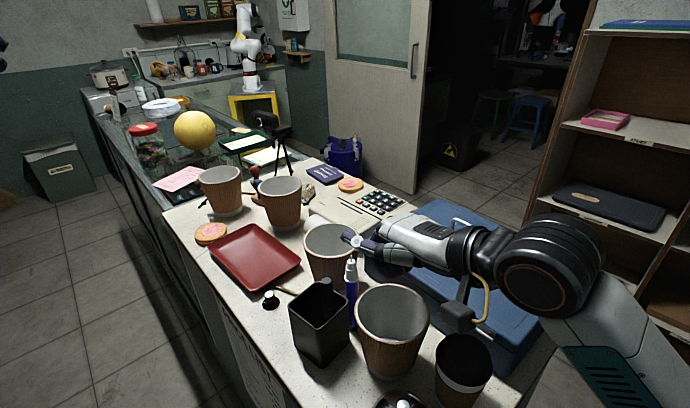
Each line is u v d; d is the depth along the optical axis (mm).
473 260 325
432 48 5055
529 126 3923
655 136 1259
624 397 268
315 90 3222
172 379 1450
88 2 2721
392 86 2416
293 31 3145
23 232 2463
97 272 2057
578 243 269
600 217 1467
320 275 590
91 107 2573
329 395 469
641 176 1536
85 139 3053
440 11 4887
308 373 498
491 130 3862
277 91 3517
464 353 402
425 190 2750
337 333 494
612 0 1403
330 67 2858
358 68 2609
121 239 2340
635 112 1470
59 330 1696
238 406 1342
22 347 1619
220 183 798
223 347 1055
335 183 1002
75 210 2703
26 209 2748
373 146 2810
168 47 3187
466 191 2709
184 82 2896
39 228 2500
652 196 1533
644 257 1645
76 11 2695
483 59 6957
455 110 4567
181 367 1496
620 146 1555
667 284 1569
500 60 3593
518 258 273
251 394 937
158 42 3129
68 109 2894
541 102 3210
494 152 3337
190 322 1706
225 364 1216
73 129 2969
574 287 250
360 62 2583
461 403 409
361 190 913
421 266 379
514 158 3200
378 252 398
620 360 256
